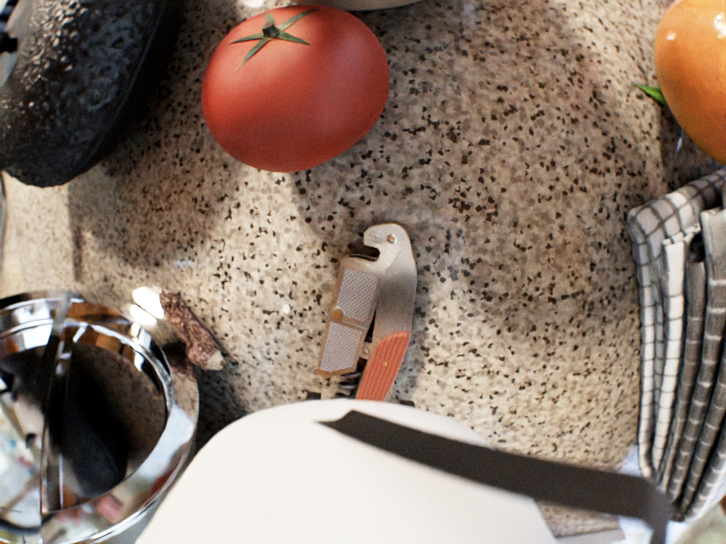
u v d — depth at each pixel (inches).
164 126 5.12
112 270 6.90
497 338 5.19
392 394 6.13
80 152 3.85
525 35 3.08
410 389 5.99
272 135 2.93
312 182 4.98
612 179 3.61
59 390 4.62
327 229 5.23
